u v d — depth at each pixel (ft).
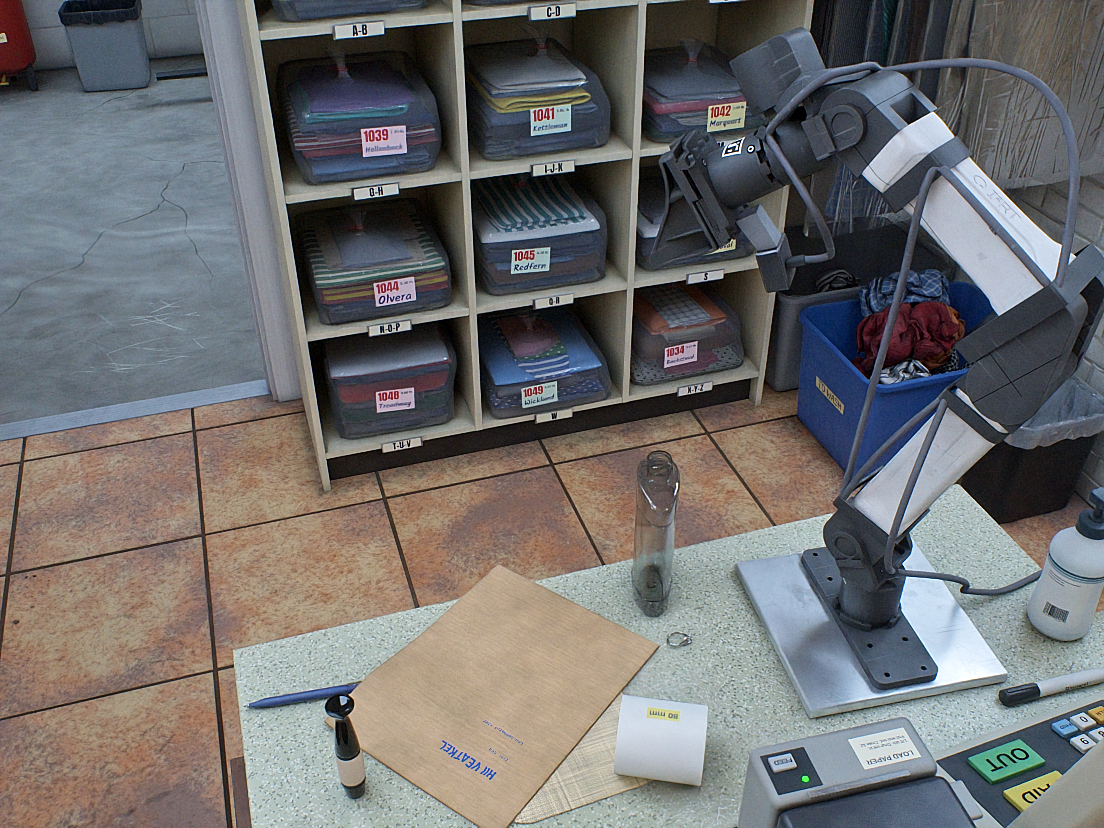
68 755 6.927
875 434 8.734
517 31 8.860
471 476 9.223
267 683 3.646
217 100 8.603
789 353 9.918
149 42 18.249
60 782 6.762
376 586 8.161
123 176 14.373
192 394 10.206
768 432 9.717
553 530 8.666
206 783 6.758
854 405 8.768
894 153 2.862
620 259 8.876
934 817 2.713
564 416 9.393
